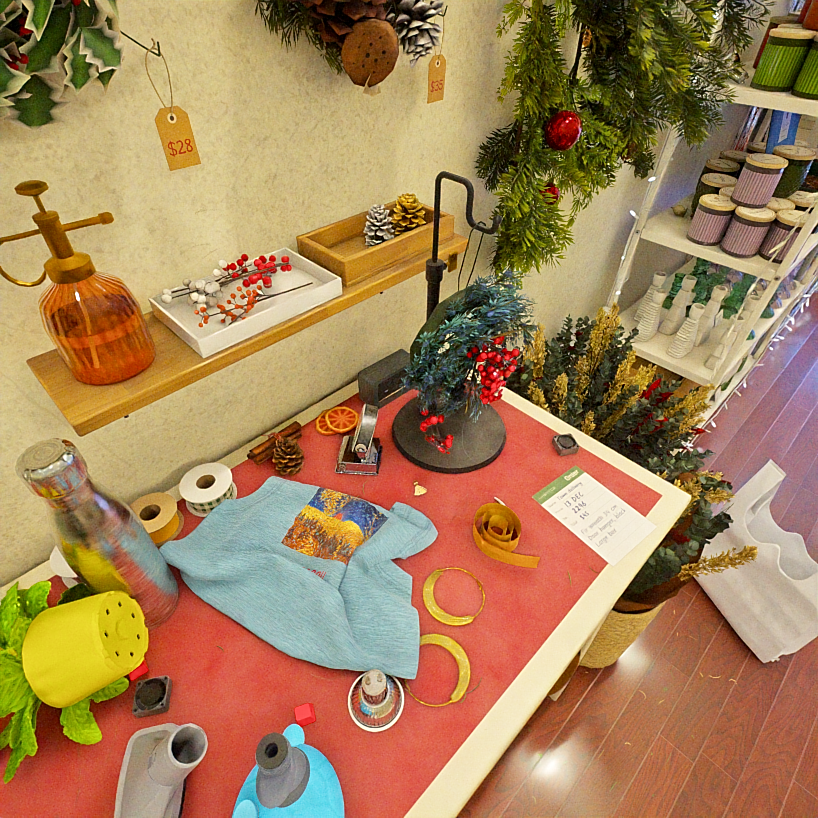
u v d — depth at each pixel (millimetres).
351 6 487
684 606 1369
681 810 1050
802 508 1605
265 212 640
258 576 608
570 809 1050
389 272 667
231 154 575
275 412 827
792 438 1829
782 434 1843
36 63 388
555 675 542
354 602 581
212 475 697
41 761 483
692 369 1435
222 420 756
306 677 539
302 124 618
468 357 667
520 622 583
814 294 2564
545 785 1079
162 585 551
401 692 524
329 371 871
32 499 608
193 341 527
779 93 1043
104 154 490
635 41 721
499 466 753
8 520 600
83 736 473
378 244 649
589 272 1445
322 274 632
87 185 493
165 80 496
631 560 642
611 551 650
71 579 617
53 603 596
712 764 1108
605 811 1048
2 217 459
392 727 505
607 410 1216
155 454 701
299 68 582
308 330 790
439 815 455
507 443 787
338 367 882
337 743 495
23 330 514
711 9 913
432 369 606
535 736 1145
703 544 943
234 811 430
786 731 1155
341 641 536
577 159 931
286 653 549
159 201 546
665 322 1553
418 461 748
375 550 626
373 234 682
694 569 921
